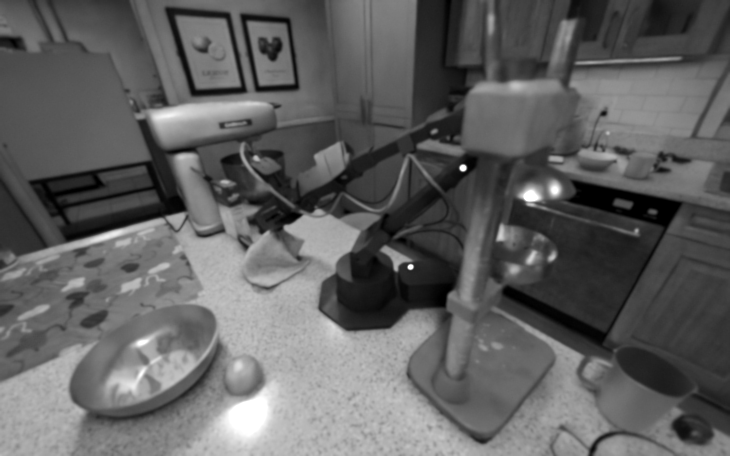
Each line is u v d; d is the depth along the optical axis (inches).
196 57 86.16
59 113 83.13
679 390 13.87
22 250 65.45
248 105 34.08
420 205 18.86
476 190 10.50
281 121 110.23
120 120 92.05
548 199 11.61
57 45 138.99
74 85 83.06
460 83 84.89
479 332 19.78
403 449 14.60
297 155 119.69
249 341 20.89
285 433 15.43
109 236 35.83
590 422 15.43
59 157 86.29
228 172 36.32
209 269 28.94
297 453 14.60
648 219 46.61
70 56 80.63
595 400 16.43
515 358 17.92
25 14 132.60
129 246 33.37
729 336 44.00
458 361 14.68
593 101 65.06
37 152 83.10
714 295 43.72
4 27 128.00
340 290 22.75
